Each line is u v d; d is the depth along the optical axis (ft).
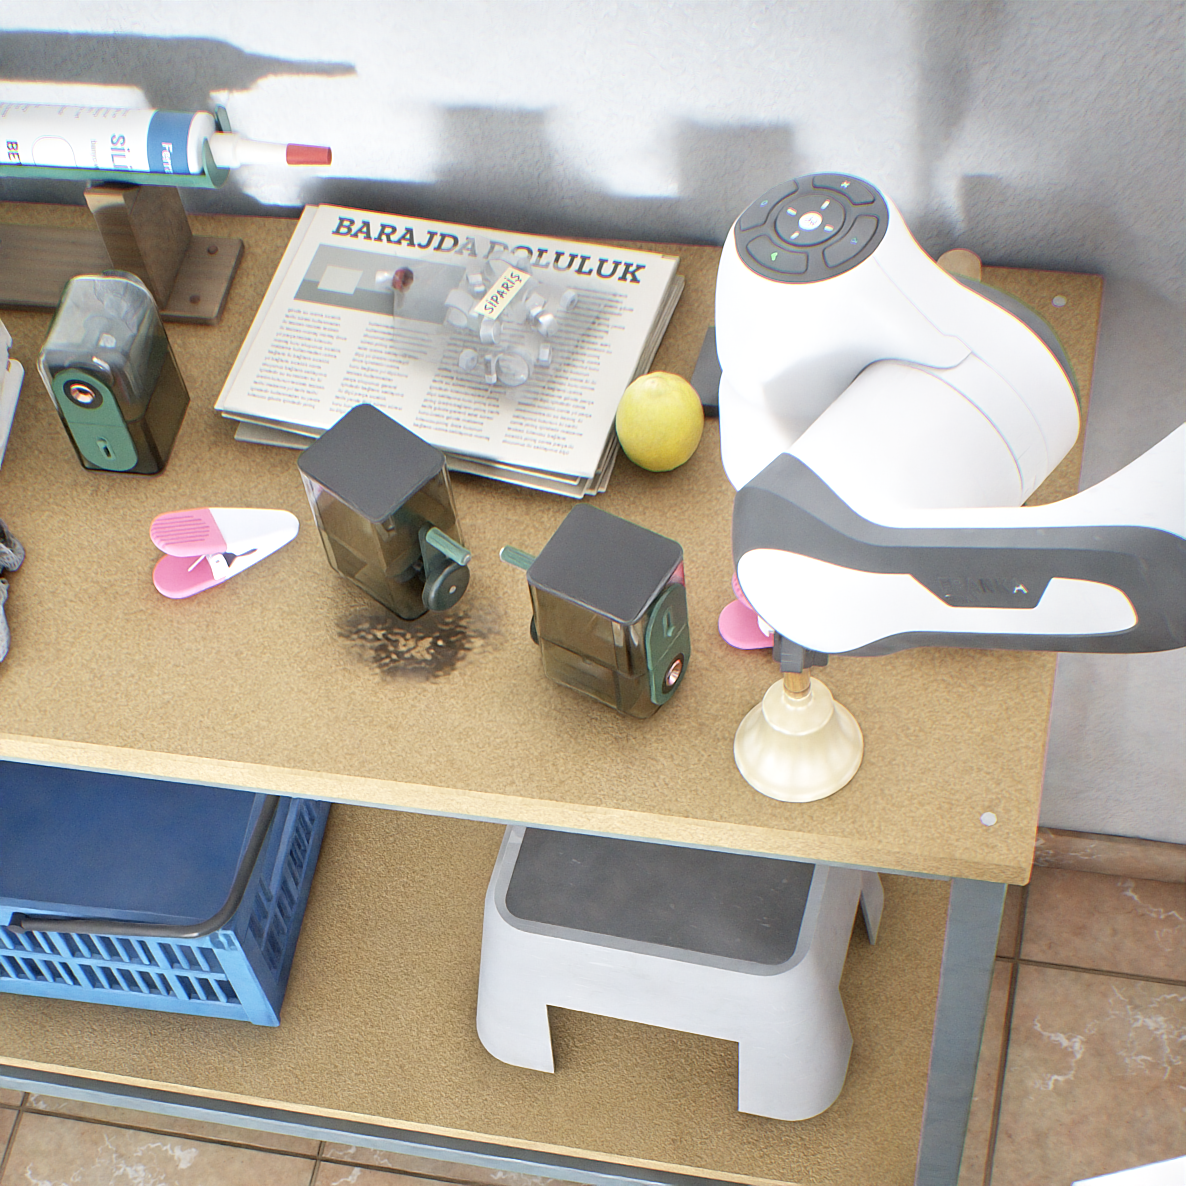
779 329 3.289
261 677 5.000
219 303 5.479
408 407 5.143
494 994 6.772
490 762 4.816
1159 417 5.634
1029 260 5.255
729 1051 6.966
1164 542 2.760
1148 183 4.964
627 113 5.124
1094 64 4.708
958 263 4.931
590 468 4.991
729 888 6.405
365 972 7.268
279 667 5.005
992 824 4.579
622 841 6.523
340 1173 7.570
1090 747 7.047
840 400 3.307
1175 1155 7.192
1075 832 7.510
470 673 4.926
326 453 4.727
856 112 4.972
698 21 4.841
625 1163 6.896
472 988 7.188
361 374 5.208
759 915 6.353
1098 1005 7.460
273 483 5.244
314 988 7.268
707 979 6.320
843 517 3.145
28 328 5.580
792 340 3.299
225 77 5.297
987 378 3.226
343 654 4.997
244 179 5.597
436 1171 7.525
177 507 5.253
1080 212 5.086
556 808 4.756
